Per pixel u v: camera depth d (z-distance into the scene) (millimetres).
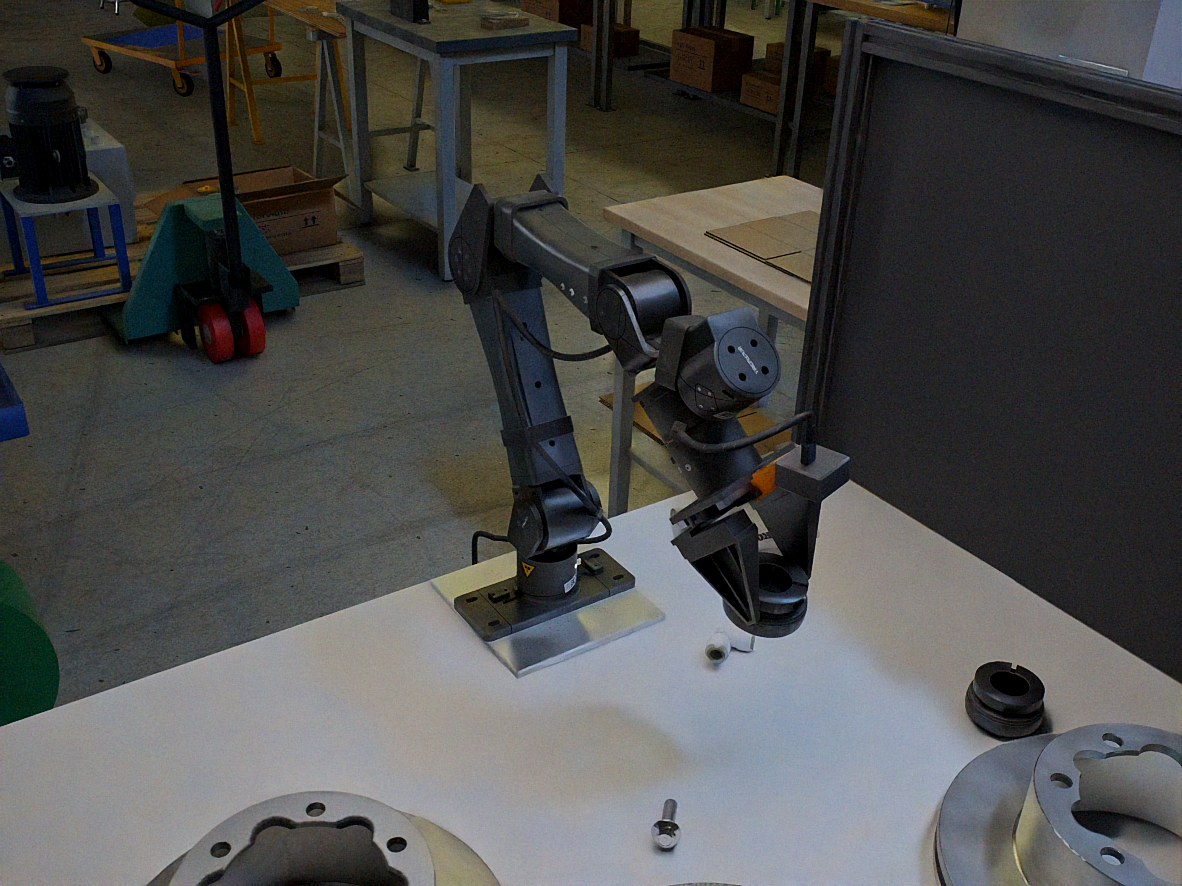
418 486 3139
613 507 2820
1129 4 2921
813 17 5214
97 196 3782
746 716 1165
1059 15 3082
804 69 5318
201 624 2611
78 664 2483
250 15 8646
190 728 1125
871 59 1352
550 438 1202
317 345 3871
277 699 1163
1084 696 1208
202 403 3499
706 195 2596
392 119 6340
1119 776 1048
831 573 1380
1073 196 1196
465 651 1236
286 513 3006
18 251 3961
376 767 1089
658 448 2745
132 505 3013
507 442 1219
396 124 6255
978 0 3271
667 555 1400
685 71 6408
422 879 863
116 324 3816
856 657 1249
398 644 1242
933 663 1245
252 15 8654
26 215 3622
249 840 888
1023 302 1276
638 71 7556
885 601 1336
